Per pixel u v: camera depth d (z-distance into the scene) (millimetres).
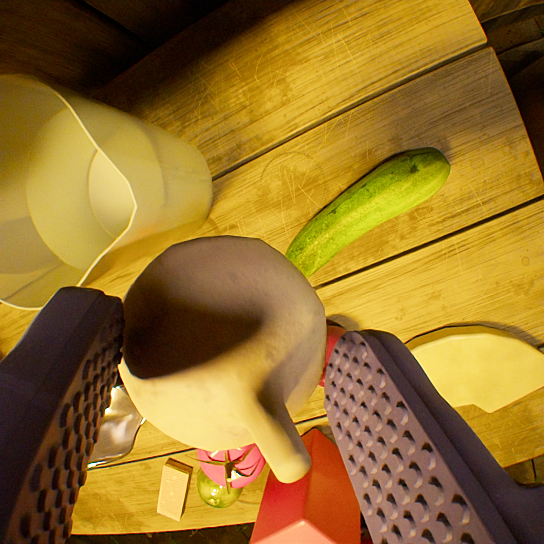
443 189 300
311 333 75
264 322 68
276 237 342
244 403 61
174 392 66
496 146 282
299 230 335
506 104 271
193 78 318
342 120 303
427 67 279
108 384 60
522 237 295
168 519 484
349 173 313
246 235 347
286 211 333
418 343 322
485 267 309
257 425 56
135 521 503
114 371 66
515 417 338
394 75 284
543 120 418
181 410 67
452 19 263
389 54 281
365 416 61
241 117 319
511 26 861
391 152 301
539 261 297
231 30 300
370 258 328
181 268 72
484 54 265
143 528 504
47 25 257
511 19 808
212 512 459
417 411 50
